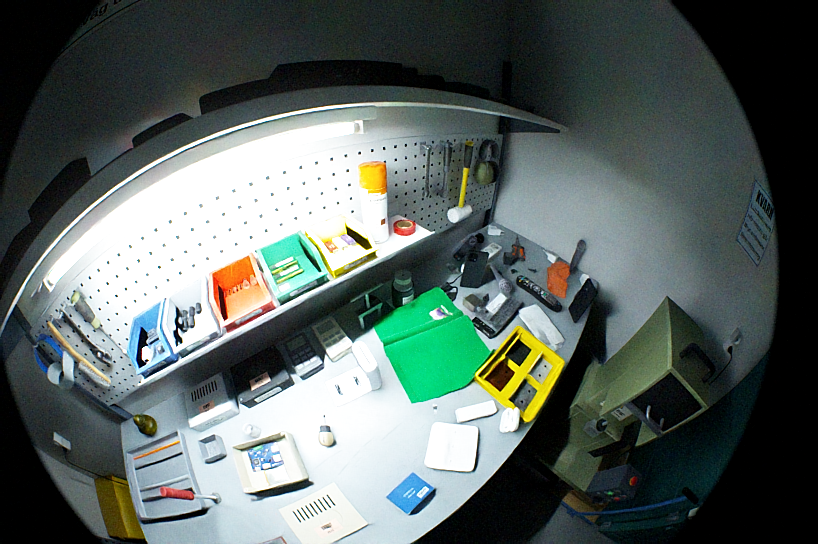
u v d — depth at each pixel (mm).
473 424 437
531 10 360
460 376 536
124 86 105
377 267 815
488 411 442
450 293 754
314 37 291
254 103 124
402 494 310
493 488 785
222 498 255
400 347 600
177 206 301
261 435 415
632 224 542
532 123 691
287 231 497
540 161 805
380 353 610
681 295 372
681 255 352
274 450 380
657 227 436
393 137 567
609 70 309
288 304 413
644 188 438
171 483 221
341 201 548
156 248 300
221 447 352
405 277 660
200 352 322
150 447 277
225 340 351
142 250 277
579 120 554
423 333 632
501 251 951
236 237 421
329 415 474
